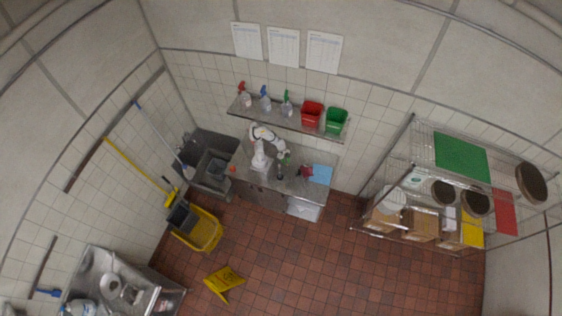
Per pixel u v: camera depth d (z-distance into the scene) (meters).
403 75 1.207
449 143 1.283
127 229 1.875
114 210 1.675
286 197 2.211
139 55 1.512
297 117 1.707
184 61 1.735
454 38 0.892
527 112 0.964
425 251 2.442
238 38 1.382
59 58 0.894
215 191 2.671
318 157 2.144
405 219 2.401
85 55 1.065
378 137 1.739
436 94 1.211
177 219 2.331
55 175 1.067
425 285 2.218
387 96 1.381
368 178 2.281
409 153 1.754
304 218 2.565
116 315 1.322
